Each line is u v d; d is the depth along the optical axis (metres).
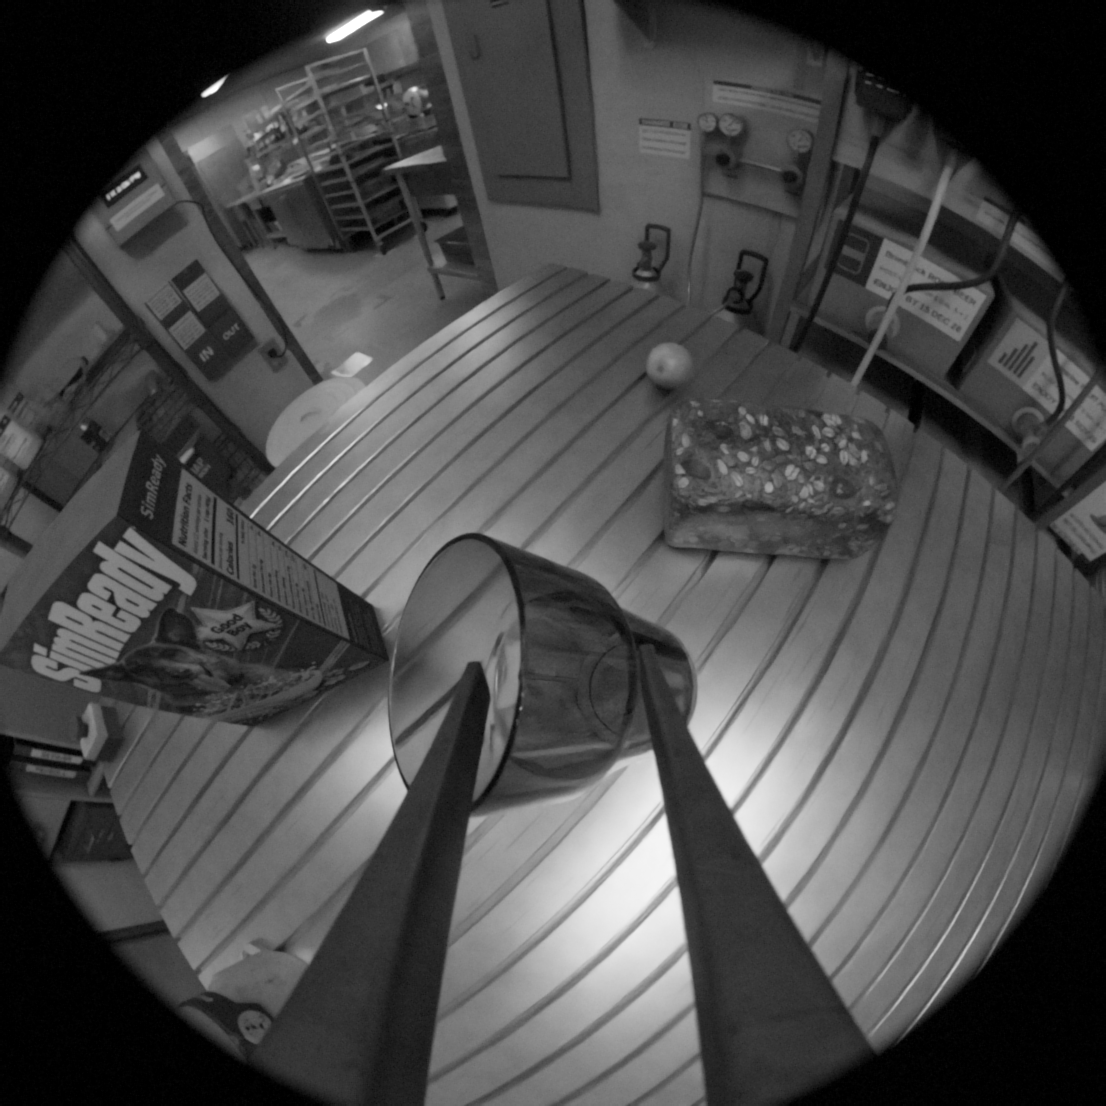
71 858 0.547
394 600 0.436
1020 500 0.637
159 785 0.360
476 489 0.485
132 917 0.629
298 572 0.300
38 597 0.118
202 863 0.315
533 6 0.443
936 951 0.190
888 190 0.493
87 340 0.548
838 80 0.218
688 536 0.387
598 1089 0.190
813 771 0.311
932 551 0.378
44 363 0.463
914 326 0.457
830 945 0.231
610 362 0.559
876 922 0.230
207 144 2.522
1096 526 0.423
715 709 0.350
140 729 0.397
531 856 0.314
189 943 0.261
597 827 0.319
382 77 1.839
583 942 0.272
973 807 0.256
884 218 0.407
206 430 1.033
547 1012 0.241
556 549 0.438
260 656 0.284
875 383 0.671
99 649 0.172
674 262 1.077
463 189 1.249
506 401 0.544
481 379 0.572
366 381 1.895
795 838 0.287
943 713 0.307
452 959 0.272
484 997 0.252
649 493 0.454
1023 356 0.327
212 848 0.324
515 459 0.497
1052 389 0.312
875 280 0.450
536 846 0.317
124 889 0.694
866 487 0.300
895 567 0.379
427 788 0.065
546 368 0.565
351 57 2.809
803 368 0.521
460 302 2.118
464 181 1.207
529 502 0.467
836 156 0.328
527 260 1.440
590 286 0.661
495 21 0.512
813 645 0.360
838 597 0.376
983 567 0.362
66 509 0.145
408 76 3.779
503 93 0.755
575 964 0.263
